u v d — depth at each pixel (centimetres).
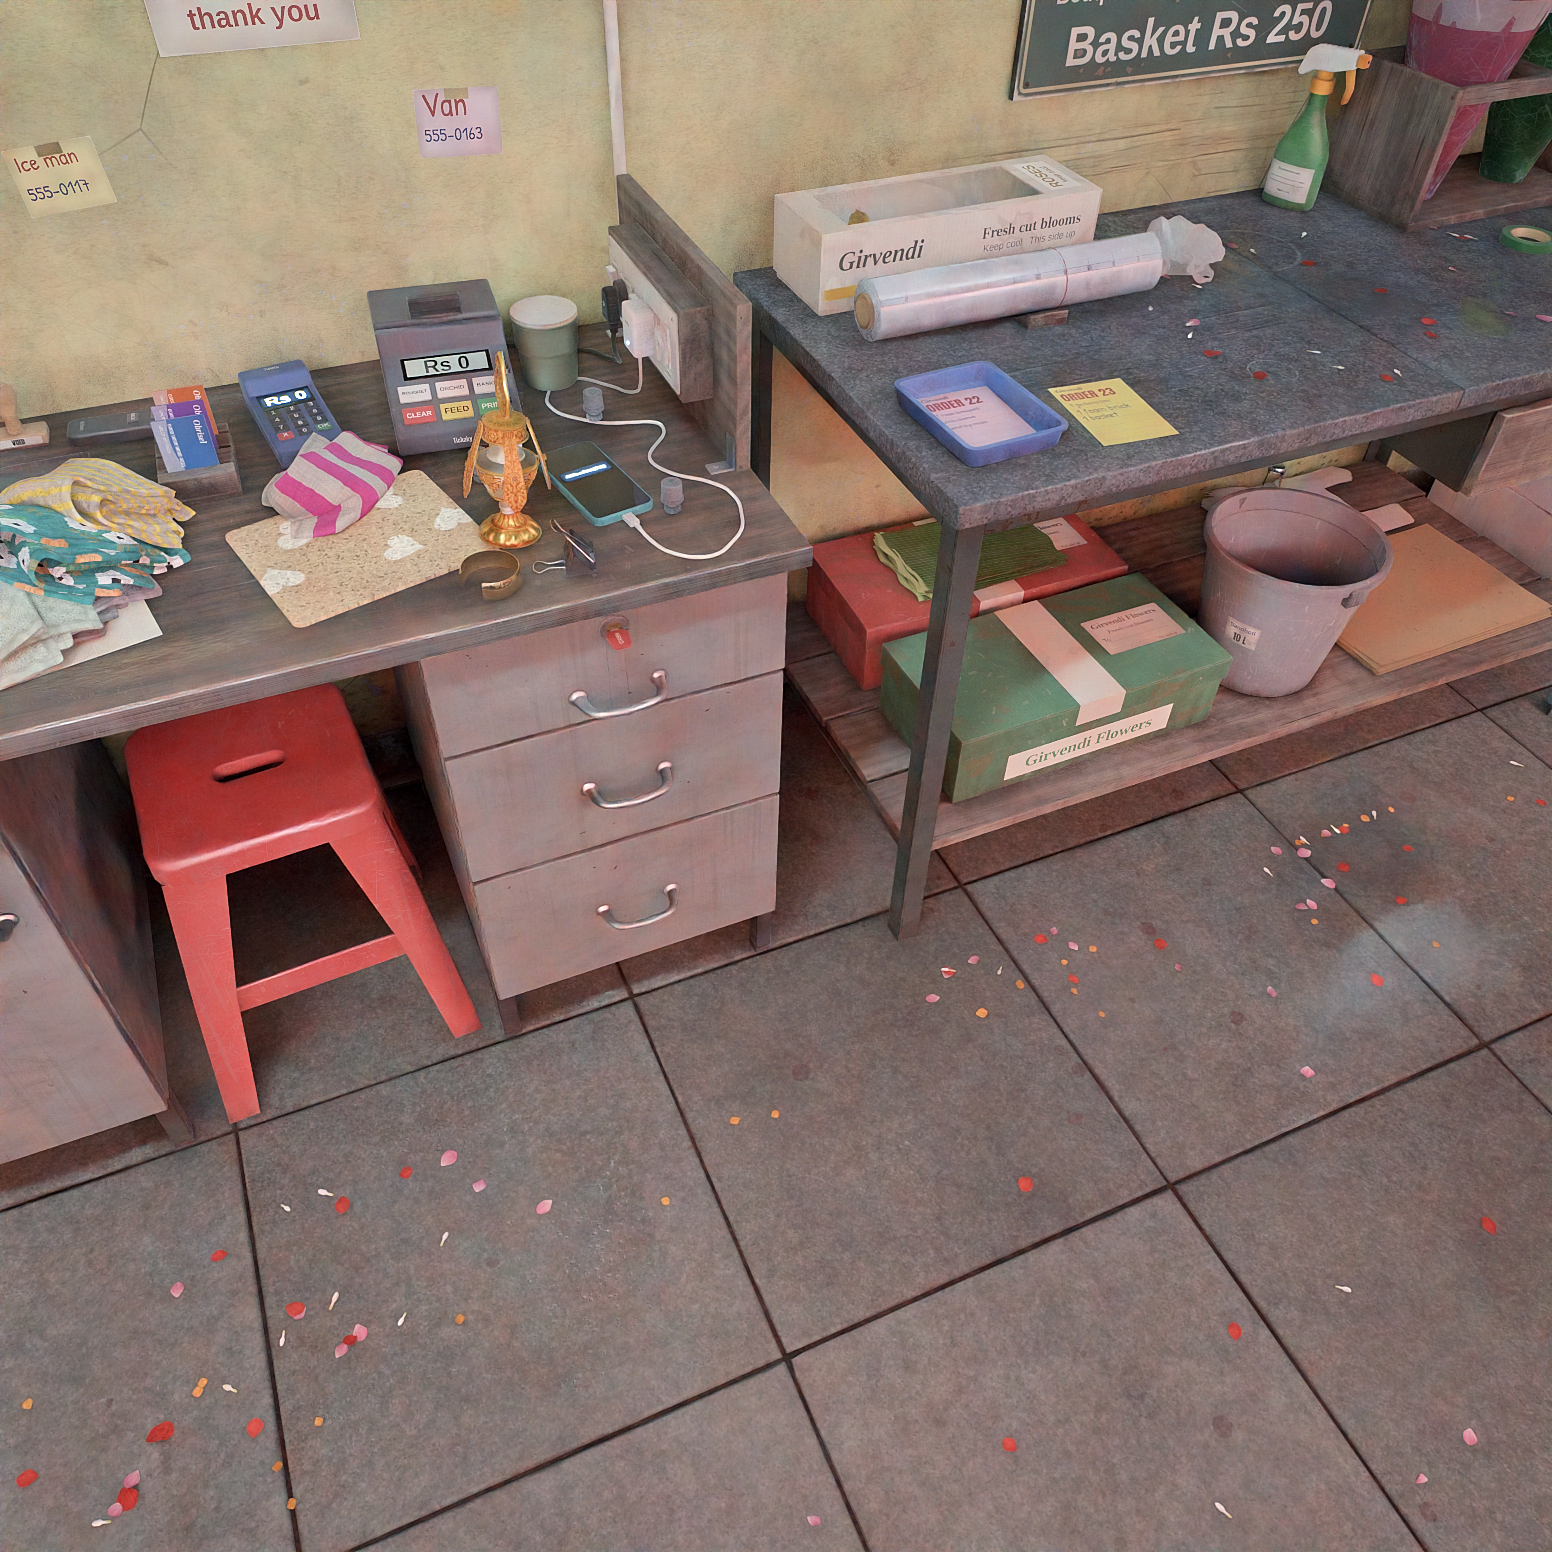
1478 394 157.0
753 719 153.2
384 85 143.0
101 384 151.8
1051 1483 139.4
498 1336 149.3
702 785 157.4
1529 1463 142.0
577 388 158.5
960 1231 159.9
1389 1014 185.2
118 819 176.8
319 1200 160.9
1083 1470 140.4
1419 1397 146.8
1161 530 237.1
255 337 155.5
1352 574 199.4
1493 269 181.7
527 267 163.5
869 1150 167.6
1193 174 196.4
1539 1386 148.0
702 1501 137.3
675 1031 180.2
